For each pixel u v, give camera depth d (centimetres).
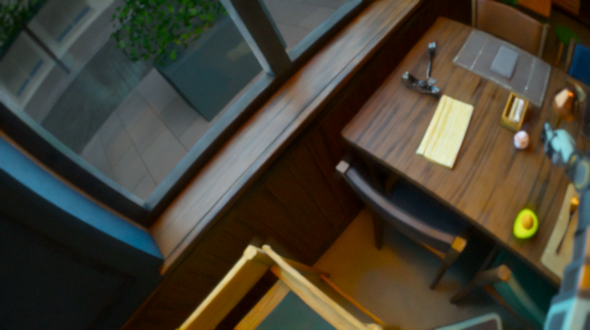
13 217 43.5
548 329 23.1
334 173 119.2
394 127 88.4
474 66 85.4
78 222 57.1
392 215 65.5
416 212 100.2
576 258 24.5
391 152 84.6
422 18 108.6
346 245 151.4
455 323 91.6
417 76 94.3
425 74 93.3
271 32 85.4
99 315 72.4
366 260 142.8
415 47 101.4
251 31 80.9
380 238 129.4
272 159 86.9
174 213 89.6
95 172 72.3
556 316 22.5
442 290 117.9
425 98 88.6
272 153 85.8
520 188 61.1
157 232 88.7
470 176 70.2
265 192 96.7
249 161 87.6
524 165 63.1
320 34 99.5
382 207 67.4
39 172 52.8
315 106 88.2
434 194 73.4
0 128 44.3
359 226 153.7
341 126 106.4
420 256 131.6
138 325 87.2
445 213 95.0
